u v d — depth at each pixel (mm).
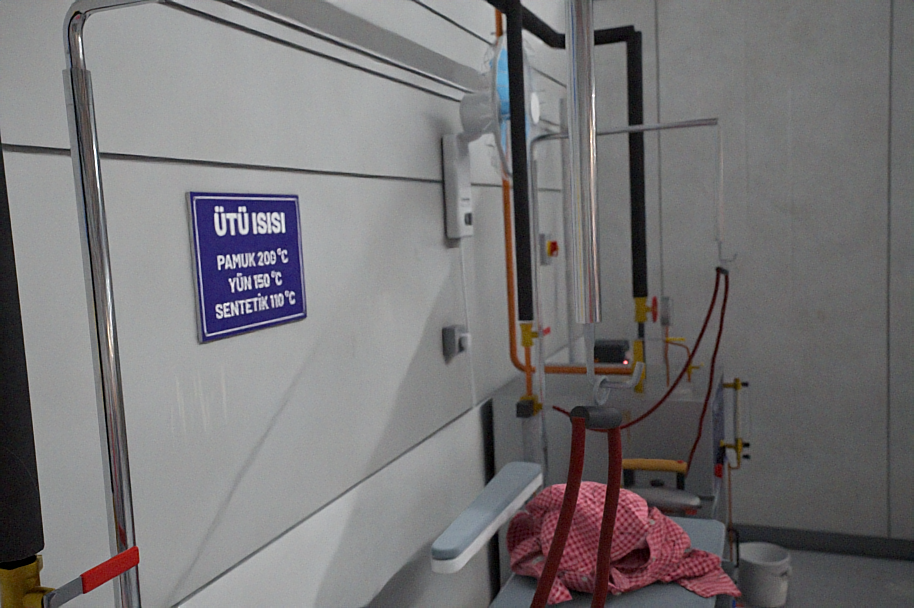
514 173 2163
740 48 3839
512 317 2743
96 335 817
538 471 2106
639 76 2826
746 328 3971
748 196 3899
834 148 3746
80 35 796
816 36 3721
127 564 802
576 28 614
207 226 1434
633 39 2811
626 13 4005
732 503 4091
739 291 3963
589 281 633
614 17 4027
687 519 2056
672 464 2168
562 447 2639
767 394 3971
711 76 3898
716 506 2593
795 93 3777
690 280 4039
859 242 3753
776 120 3818
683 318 4072
